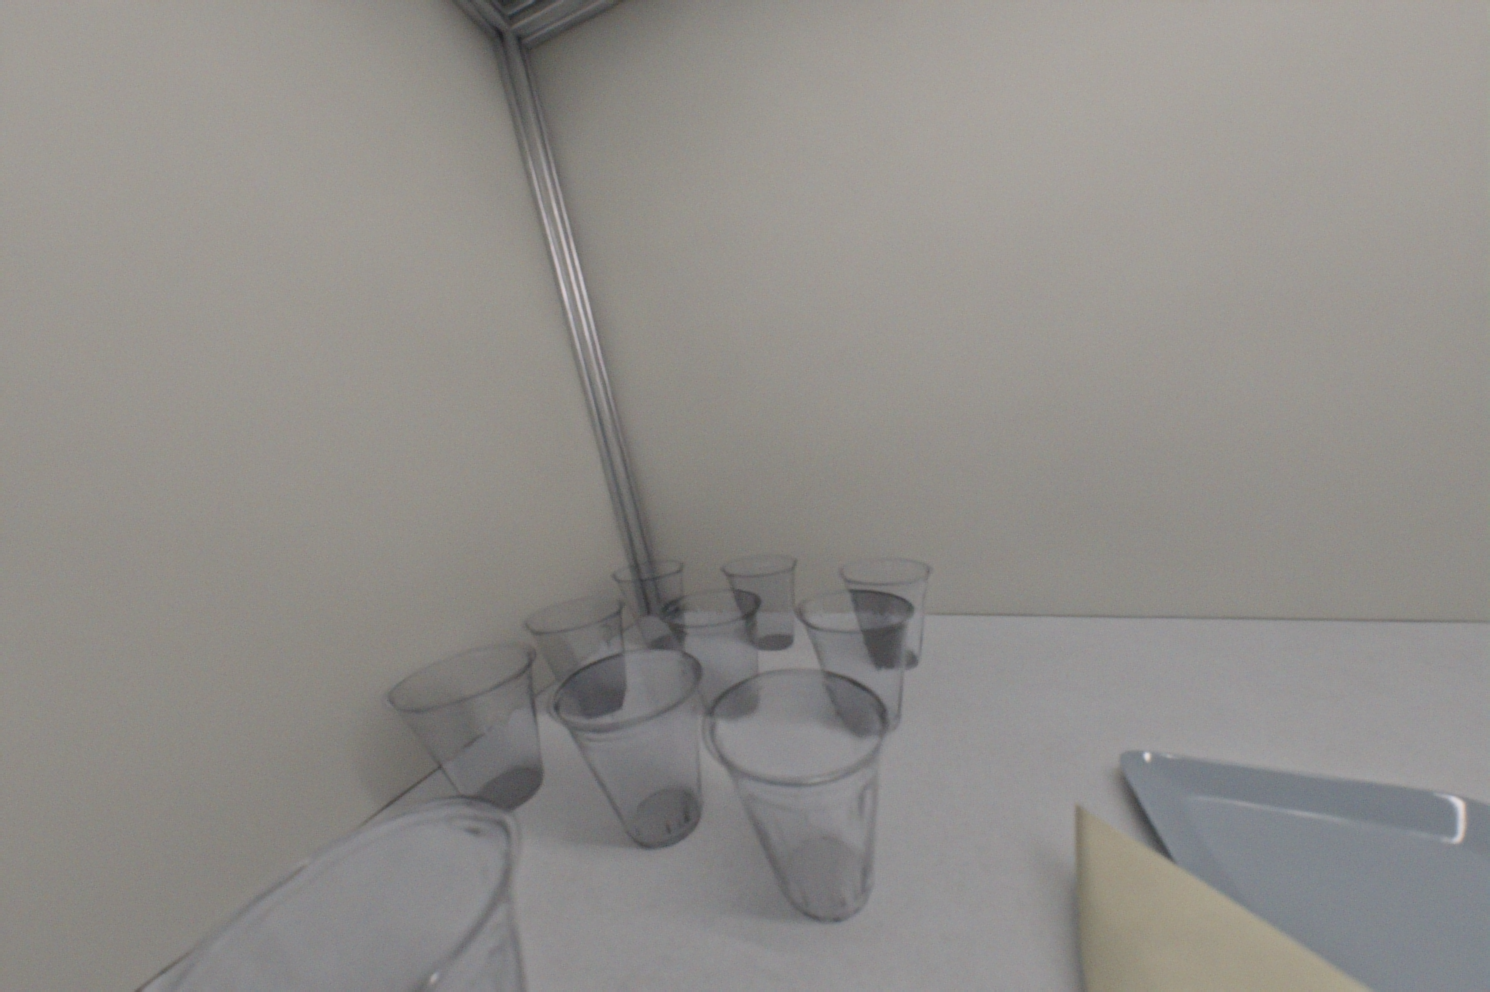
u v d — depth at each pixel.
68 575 0.219
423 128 0.431
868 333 0.516
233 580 0.273
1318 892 0.205
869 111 0.460
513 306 0.514
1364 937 0.187
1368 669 0.370
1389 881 0.206
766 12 0.465
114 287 0.242
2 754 0.198
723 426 0.600
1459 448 0.396
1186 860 0.216
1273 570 0.460
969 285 0.474
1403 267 0.378
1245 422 0.436
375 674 0.339
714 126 0.507
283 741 0.286
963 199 0.456
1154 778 0.271
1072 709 0.361
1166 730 0.326
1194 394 0.442
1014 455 0.504
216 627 0.264
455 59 0.476
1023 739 0.333
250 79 0.309
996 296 0.470
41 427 0.216
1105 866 0.193
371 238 0.373
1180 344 0.435
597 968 0.211
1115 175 0.417
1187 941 0.161
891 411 0.531
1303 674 0.373
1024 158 0.433
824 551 0.603
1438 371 0.388
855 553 0.591
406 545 0.371
